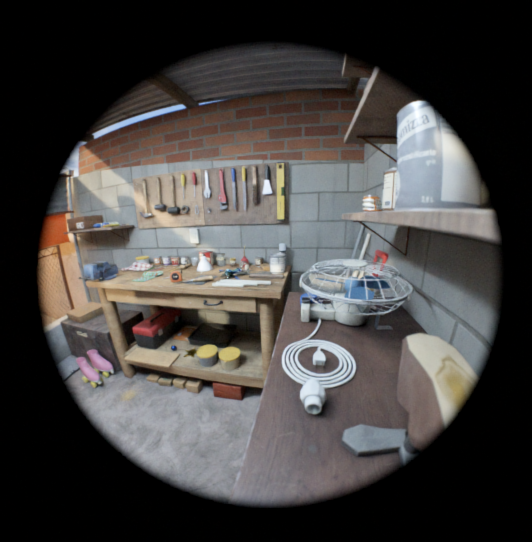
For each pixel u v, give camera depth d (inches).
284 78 47.41
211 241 65.85
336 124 50.51
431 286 22.07
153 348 60.92
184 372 54.60
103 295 52.57
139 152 62.22
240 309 44.67
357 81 41.12
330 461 10.03
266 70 44.28
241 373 51.61
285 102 51.09
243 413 50.08
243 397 55.18
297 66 42.64
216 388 54.47
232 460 38.23
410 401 9.08
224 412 50.31
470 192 10.59
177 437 42.75
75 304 88.41
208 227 64.71
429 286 22.49
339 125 50.45
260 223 60.63
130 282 49.20
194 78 45.41
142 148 61.66
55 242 66.80
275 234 61.42
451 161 10.43
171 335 68.48
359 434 10.94
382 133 23.98
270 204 58.59
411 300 26.85
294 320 26.21
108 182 66.93
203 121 56.18
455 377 7.31
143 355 57.04
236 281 46.22
